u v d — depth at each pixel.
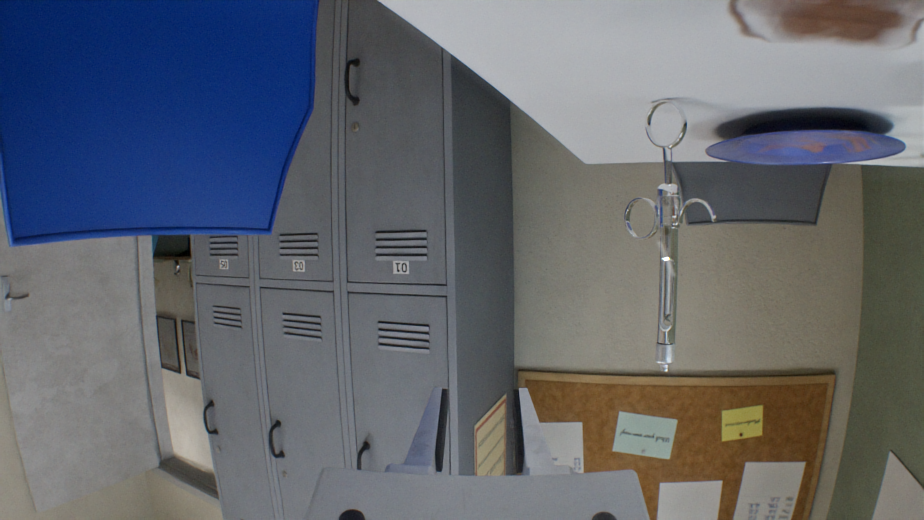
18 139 0.289
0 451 1.537
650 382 1.323
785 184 0.908
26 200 0.306
